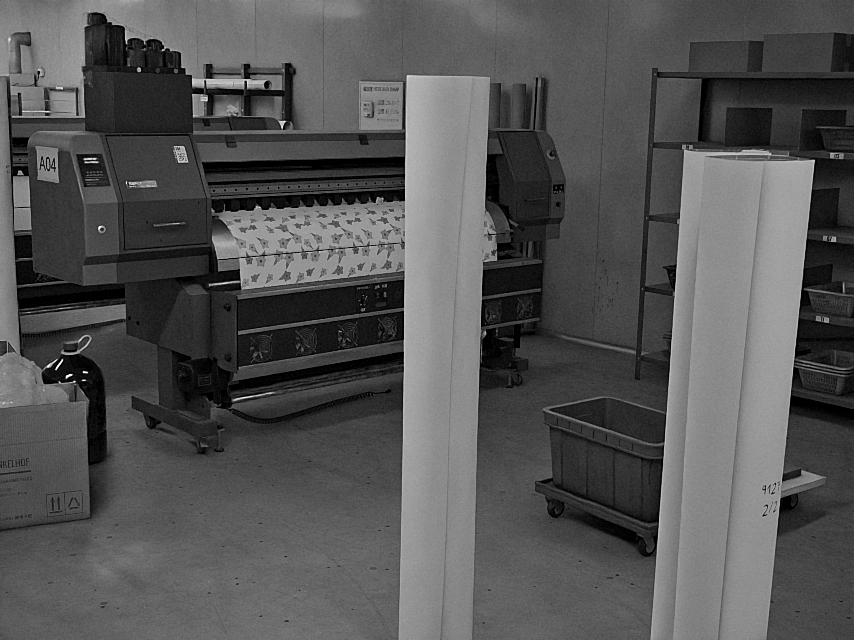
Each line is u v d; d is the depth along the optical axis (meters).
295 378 5.583
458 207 2.538
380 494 4.625
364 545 4.102
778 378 1.278
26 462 4.165
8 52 13.199
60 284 7.273
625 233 7.179
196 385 5.064
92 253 4.611
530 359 7.039
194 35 10.645
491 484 4.771
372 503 4.522
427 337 2.607
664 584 1.515
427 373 2.624
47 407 4.155
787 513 4.506
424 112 2.511
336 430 5.485
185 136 4.950
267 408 5.839
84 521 4.274
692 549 1.336
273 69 9.731
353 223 5.541
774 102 6.310
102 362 6.739
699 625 1.340
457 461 2.671
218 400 5.046
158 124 4.956
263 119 8.156
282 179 5.568
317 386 5.517
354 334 5.340
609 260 7.299
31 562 3.898
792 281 1.261
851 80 5.967
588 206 7.376
